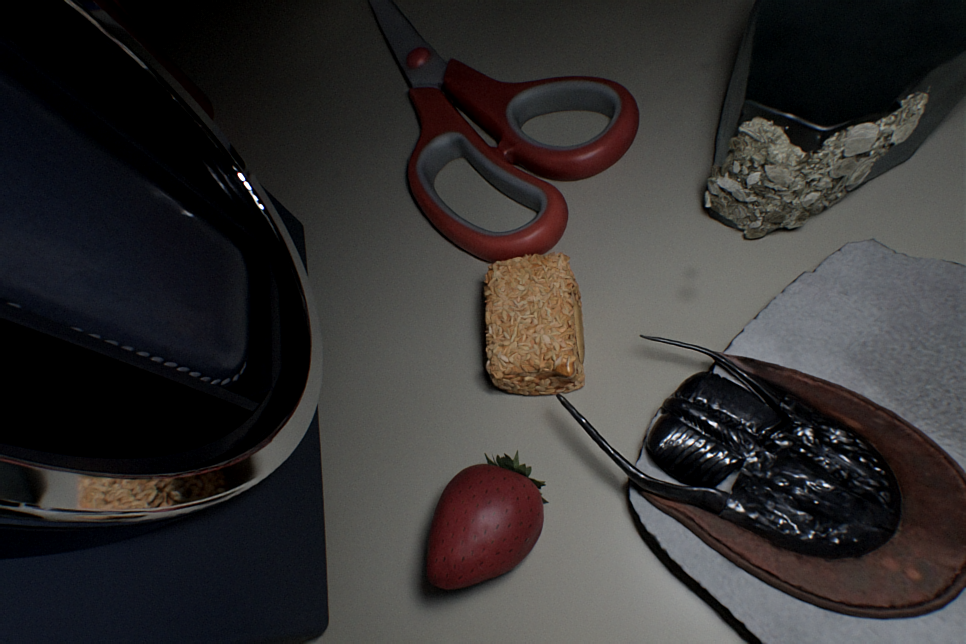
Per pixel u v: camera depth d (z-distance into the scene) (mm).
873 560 83
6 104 83
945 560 81
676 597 101
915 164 126
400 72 223
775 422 93
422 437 135
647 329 129
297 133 227
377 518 129
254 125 242
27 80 96
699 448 93
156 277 94
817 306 107
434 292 158
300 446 131
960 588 79
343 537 130
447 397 139
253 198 139
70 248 82
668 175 149
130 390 90
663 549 95
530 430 126
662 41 176
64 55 111
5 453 66
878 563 83
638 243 142
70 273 82
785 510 87
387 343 155
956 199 120
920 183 124
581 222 152
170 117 127
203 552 93
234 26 297
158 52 236
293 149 222
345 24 258
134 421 99
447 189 179
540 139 175
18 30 106
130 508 71
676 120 158
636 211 147
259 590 102
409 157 194
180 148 129
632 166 155
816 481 84
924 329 99
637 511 99
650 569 104
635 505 100
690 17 177
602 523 111
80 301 83
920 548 83
